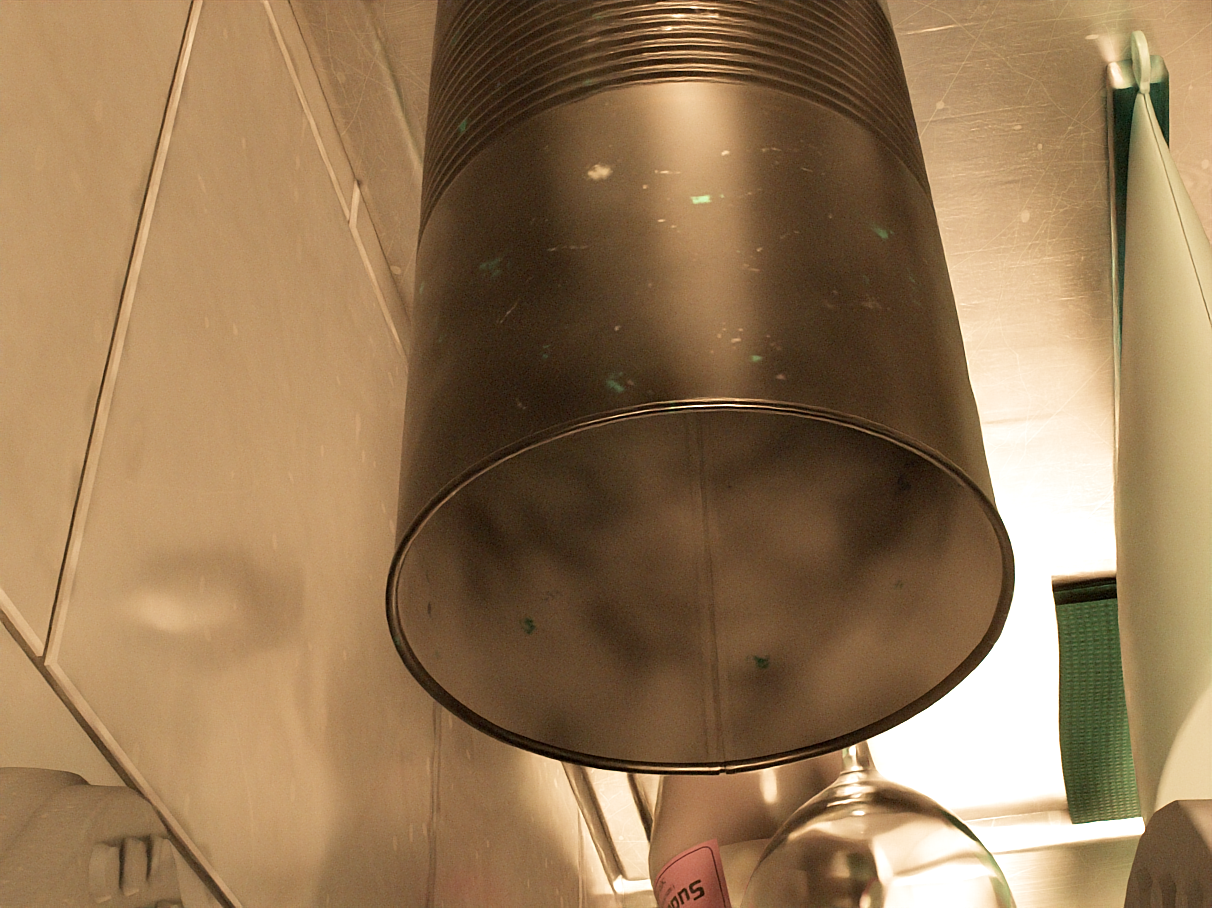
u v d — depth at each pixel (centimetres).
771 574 34.7
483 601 32.6
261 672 34.2
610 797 71.1
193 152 34.2
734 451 37.0
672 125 28.8
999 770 71.9
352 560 41.7
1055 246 49.7
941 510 31.9
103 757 26.5
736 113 29.1
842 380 25.7
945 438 26.4
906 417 25.9
